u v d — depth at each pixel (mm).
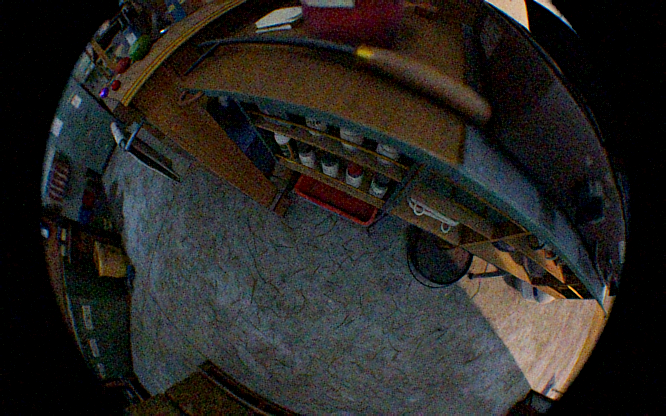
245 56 156
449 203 326
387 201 413
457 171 108
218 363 724
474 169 105
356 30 106
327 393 676
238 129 589
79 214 876
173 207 1009
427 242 734
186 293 852
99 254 566
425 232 747
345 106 122
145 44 124
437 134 113
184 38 134
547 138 56
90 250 547
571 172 52
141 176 1128
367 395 660
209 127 317
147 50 142
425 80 102
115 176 1211
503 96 80
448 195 317
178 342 748
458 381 615
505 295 744
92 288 390
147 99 151
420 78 102
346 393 672
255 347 768
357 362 733
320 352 759
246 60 152
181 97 156
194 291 855
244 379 697
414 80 106
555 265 229
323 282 858
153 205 1029
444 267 699
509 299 731
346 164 472
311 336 786
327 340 777
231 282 870
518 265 398
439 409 552
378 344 756
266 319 815
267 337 785
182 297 844
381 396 650
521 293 651
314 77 133
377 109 120
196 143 303
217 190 1014
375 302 819
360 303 822
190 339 763
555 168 64
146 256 922
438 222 458
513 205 97
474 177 104
